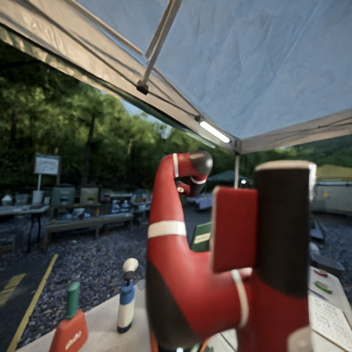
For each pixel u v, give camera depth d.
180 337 0.167
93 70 0.529
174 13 0.376
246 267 0.203
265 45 0.724
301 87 0.925
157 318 0.177
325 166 5.589
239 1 0.538
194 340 0.172
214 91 0.913
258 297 0.191
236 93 0.972
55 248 1.931
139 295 0.521
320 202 6.697
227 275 0.220
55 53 0.457
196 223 3.642
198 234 0.627
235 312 0.192
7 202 1.860
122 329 0.385
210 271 0.221
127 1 0.479
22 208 1.795
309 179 0.166
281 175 0.175
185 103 0.930
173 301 0.181
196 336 0.172
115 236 2.459
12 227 2.617
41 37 0.423
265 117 1.233
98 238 2.353
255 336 0.191
